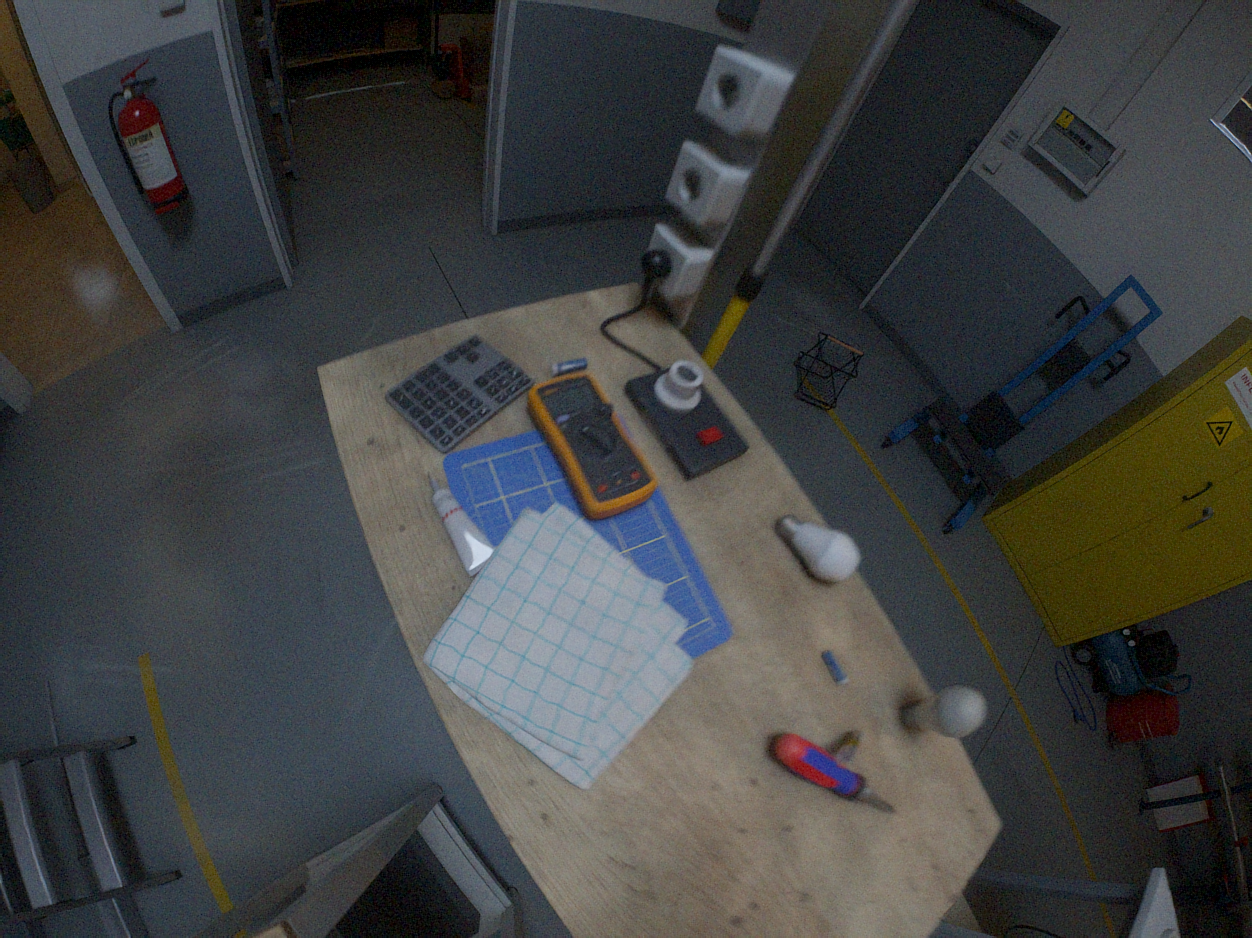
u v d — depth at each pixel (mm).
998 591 1789
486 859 940
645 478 464
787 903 326
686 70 1674
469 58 2787
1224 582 889
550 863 312
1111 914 1024
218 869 707
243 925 422
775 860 346
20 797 359
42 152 1287
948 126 1706
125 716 792
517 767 346
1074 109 990
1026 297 1696
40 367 1109
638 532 475
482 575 395
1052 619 1726
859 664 465
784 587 489
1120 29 631
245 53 852
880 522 1776
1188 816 1147
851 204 2493
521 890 918
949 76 1527
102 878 458
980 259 1826
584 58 1436
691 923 305
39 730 637
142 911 548
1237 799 872
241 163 1077
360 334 1602
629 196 2297
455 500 428
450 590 404
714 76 351
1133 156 918
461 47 2803
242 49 811
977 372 2115
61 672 749
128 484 1083
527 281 1948
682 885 322
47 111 1100
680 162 449
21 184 1228
